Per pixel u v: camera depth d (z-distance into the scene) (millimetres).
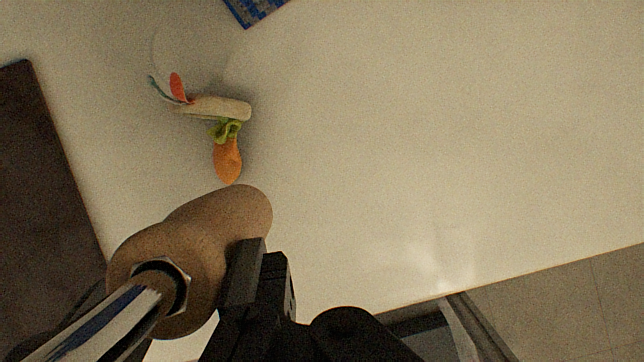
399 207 440
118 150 457
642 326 1306
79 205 454
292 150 444
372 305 449
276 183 448
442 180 436
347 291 450
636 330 1308
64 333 68
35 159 450
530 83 423
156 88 346
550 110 423
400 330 1151
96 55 452
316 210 447
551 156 426
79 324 72
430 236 440
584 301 1313
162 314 94
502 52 423
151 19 445
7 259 451
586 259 1304
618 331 1312
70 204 454
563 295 1316
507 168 430
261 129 445
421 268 443
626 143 420
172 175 455
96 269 457
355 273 448
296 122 442
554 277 1315
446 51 427
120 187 460
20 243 451
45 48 455
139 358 119
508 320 1334
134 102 452
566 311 1319
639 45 413
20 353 91
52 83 457
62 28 453
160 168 455
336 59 435
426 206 438
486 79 426
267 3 431
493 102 427
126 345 77
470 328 909
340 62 435
